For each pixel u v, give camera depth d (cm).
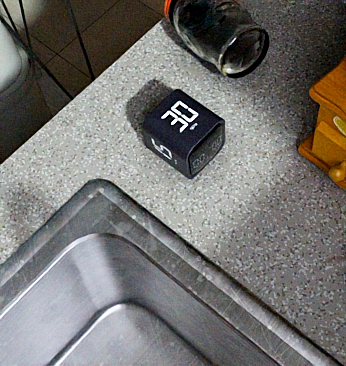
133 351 77.3
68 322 74.5
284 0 78.5
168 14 74.1
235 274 62.9
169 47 76.5
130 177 68.8
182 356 76.6
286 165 68.1
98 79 75.2
